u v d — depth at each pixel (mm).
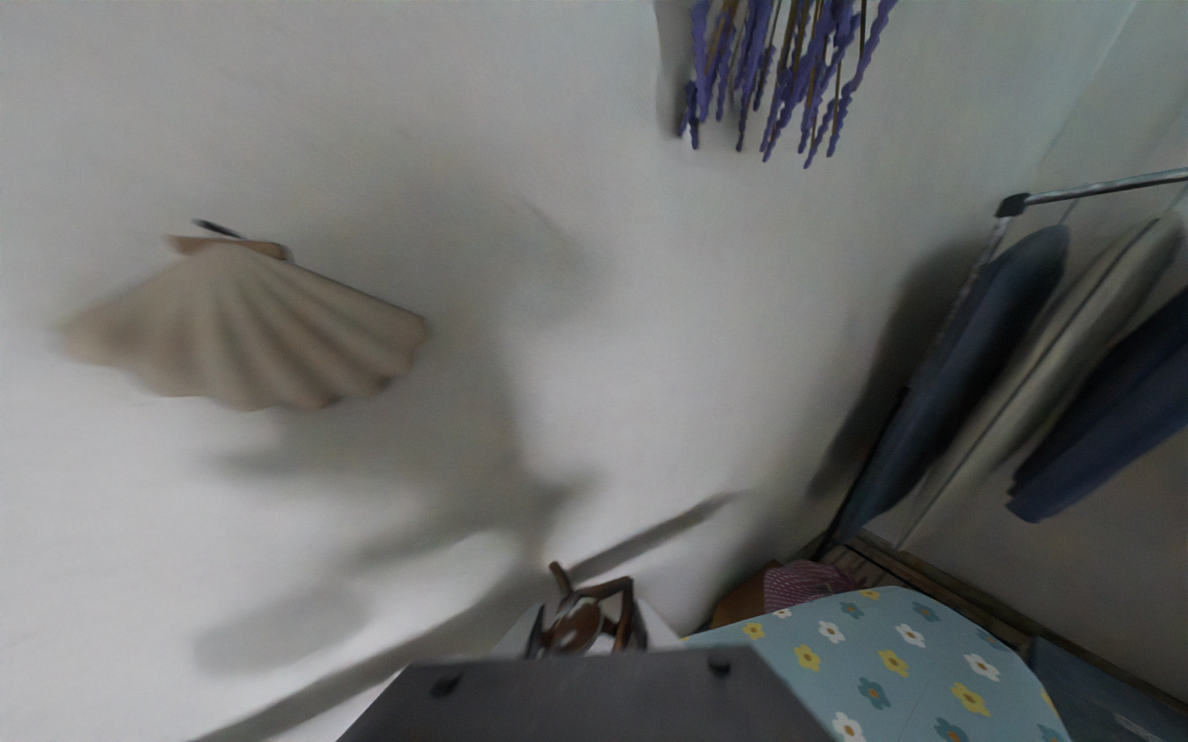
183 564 179
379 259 166
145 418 147
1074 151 631
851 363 586
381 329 171
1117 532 700
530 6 155
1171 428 350
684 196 246
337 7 126
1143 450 369
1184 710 676
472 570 302
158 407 148
